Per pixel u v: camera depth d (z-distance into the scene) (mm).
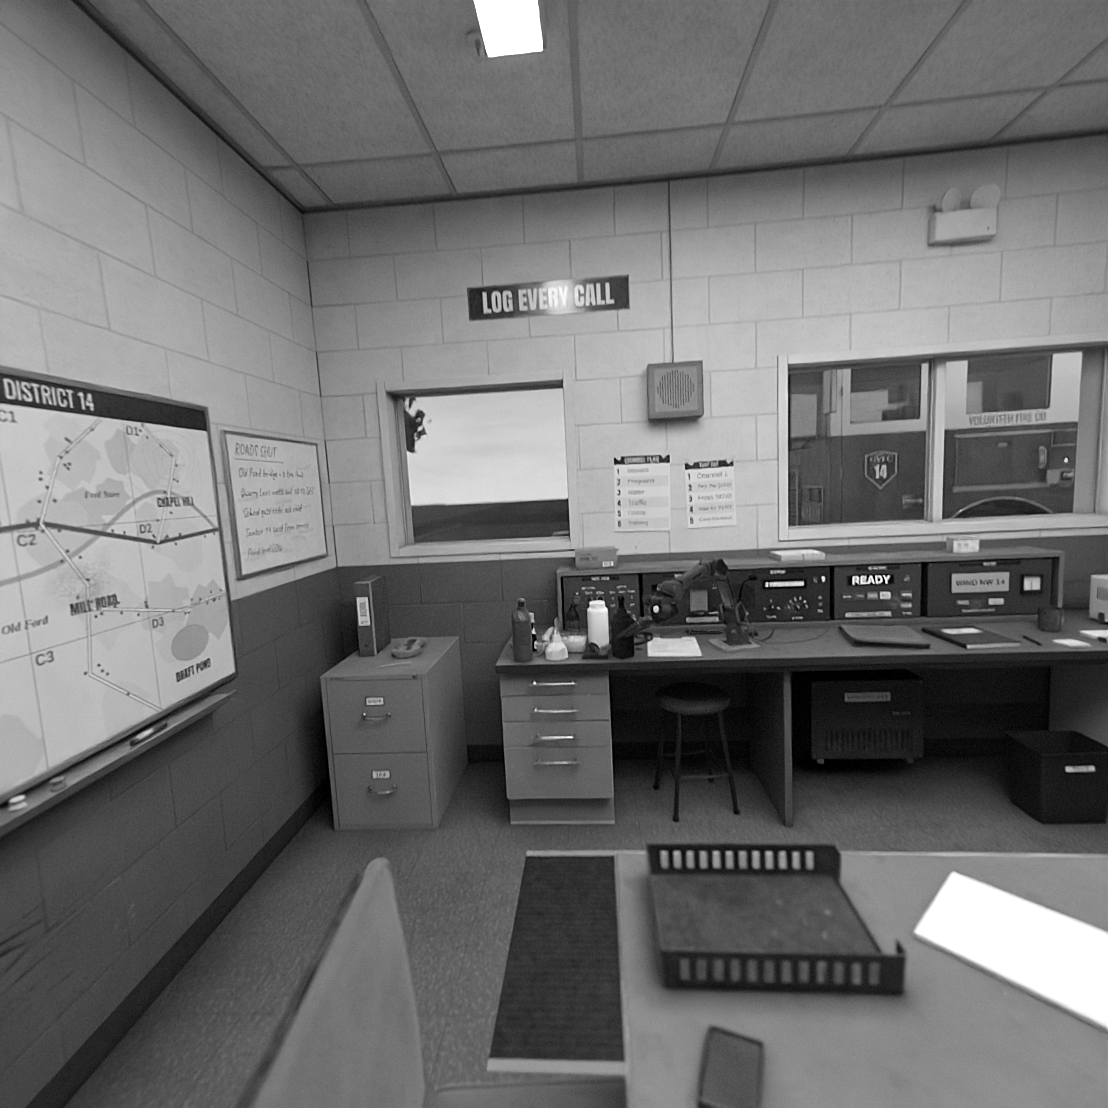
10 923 1392
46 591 1486
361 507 3102
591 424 2967
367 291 2969
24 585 1432
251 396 2431
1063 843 2320
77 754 1554
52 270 1567
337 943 787
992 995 843
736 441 2923
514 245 2893
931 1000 839
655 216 2829
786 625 2767
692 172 2774
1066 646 2299
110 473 1693
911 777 2847
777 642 2543
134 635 1753
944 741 3018
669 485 2969
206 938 2034
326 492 3063
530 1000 1724
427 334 2973
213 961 1942
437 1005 1727
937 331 2799
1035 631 2523
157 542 1858
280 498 2588
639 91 2186
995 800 2627
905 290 2788
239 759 2252
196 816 2011
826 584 2741
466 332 2957
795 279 2817
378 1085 811
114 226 1777
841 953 844
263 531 2446
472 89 2127
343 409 3049
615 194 2831
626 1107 978
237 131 2309
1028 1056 758
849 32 1962
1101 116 2546
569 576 2827
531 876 2260
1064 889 1042
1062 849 2285
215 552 2133
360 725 2576
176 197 2049
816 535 2936
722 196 2797
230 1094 1512
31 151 1529
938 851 2299
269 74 2010
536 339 2936
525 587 3088
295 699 2671
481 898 2157
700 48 1990
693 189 2804
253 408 2441
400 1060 891
